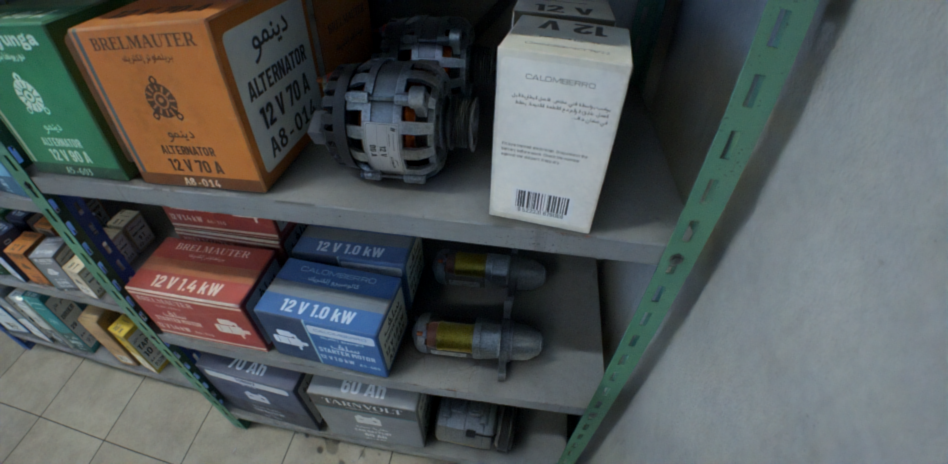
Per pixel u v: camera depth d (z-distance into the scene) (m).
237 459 1.062
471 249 0.980
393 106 0.400
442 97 0.437
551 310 0.857
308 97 0.526
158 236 0.998
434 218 0.443
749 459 0.327
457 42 0.510
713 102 0.490
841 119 0.262
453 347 0.674
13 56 0.367
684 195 0.564
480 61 0.572
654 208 0.466
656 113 0.728
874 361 0.213
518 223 0.440
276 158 0.474
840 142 0.263
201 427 1.118
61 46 0.360
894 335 0.201
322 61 0.558
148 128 0.417
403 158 0.427
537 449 1.011
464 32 0.545
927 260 0.185
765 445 0.309
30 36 0.347
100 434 1.065
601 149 0.360
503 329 0.718
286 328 0.683
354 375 0.740
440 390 0.729
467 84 0.591
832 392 0.245
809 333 0.279
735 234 0.412
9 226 0.809
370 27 0.688
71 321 1.047
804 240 0.298
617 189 0.490
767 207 0.356
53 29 0.349
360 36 0.654
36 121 0.431
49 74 0.378
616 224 0.443
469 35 0.558
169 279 0.691
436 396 1.109
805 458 0.258
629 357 0.570
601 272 1.064
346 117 0.417
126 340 0.979
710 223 0.390
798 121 0.315
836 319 0.253
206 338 0.761
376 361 0.697
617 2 0.647
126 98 0.392
